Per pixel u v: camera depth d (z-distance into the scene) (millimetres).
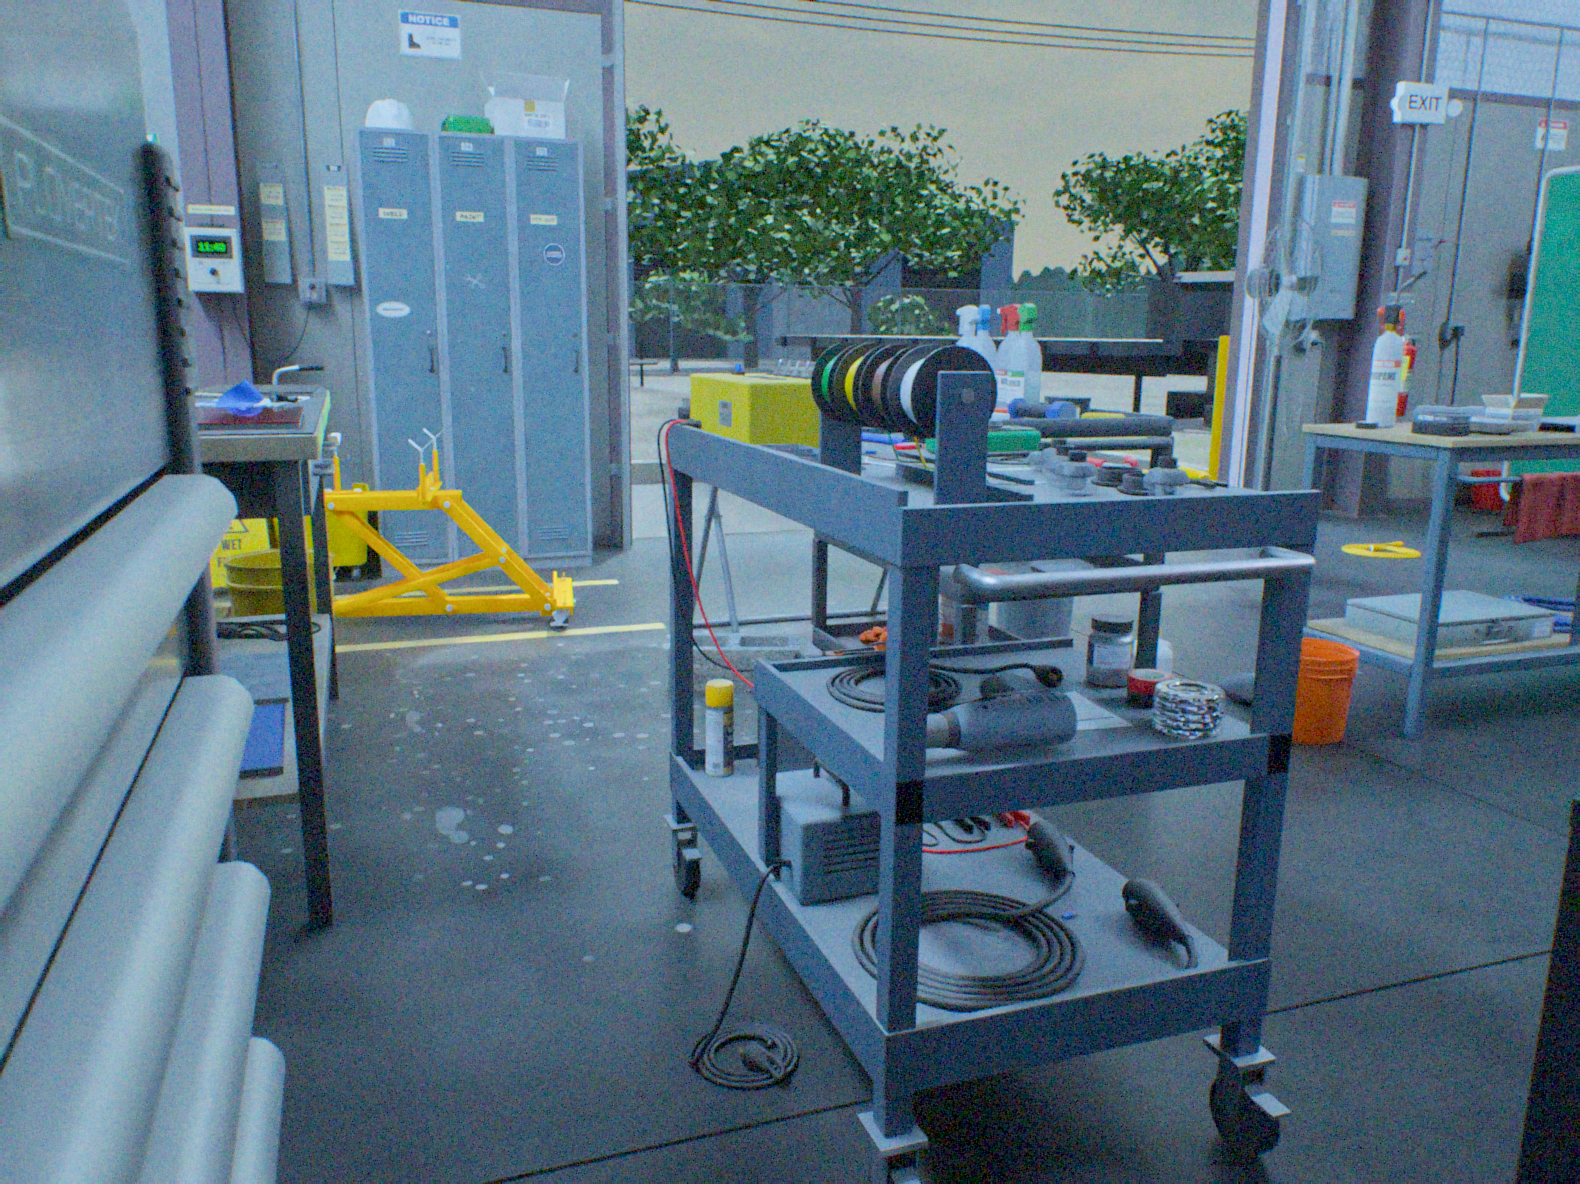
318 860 2123
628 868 2399
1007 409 3079
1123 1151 1583
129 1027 308
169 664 533
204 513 505
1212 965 1524
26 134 343
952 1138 1605
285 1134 1598
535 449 5276
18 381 320
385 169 4851
